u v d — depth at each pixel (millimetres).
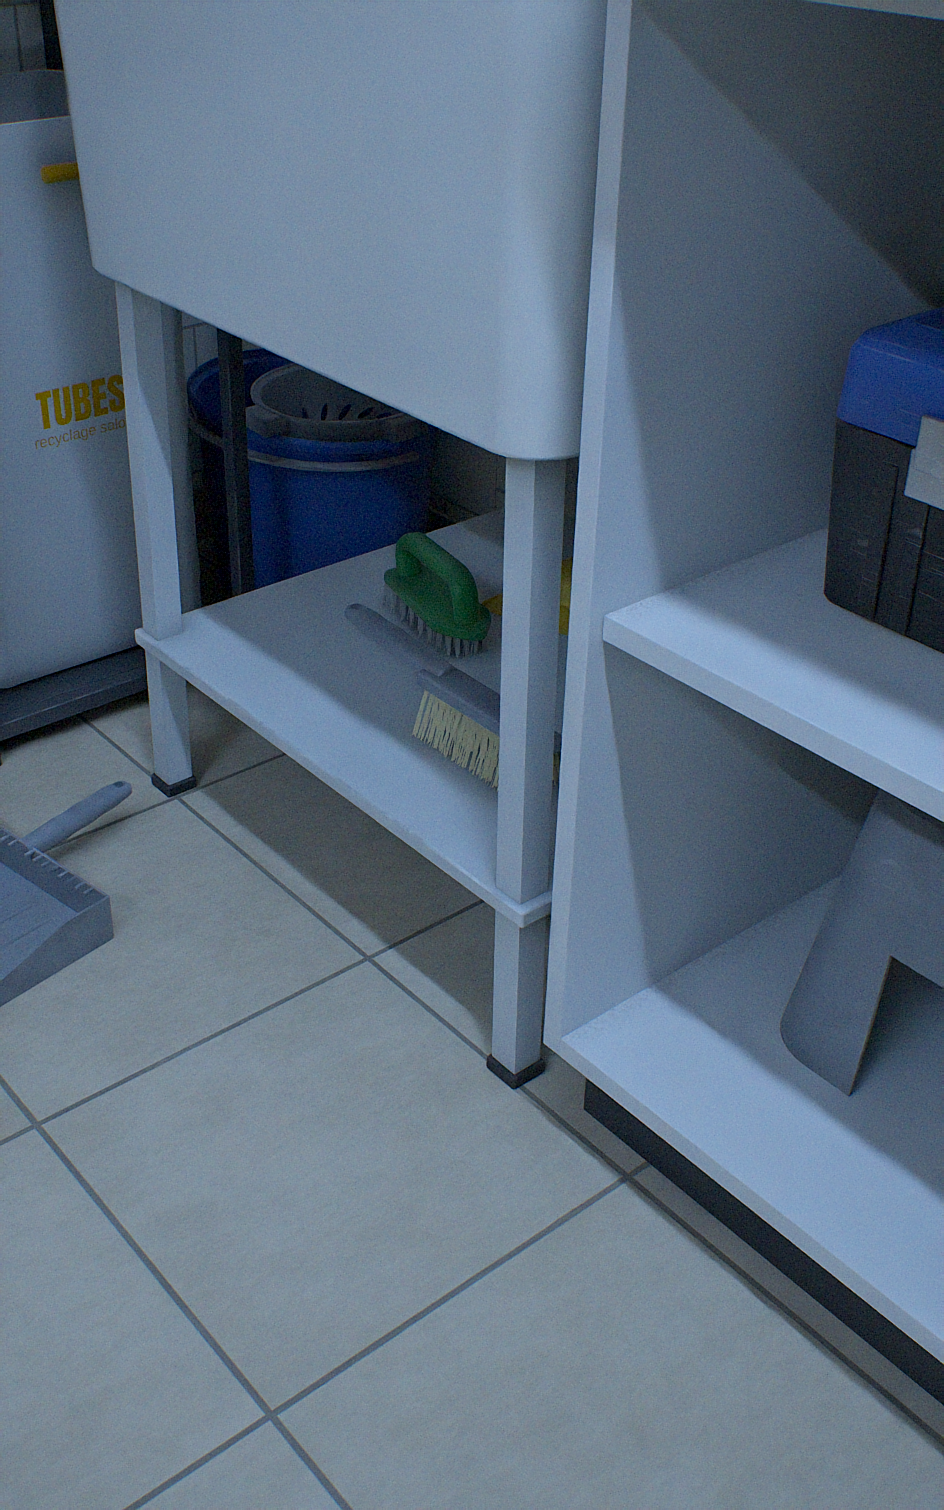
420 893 1536
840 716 915
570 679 1049
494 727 1342
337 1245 1174
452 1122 1280
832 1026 1143
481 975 1434
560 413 1008
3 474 1640
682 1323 1118
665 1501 1004
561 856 1119
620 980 1215
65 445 1671
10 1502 1000
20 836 1612
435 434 2070
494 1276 1151
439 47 941
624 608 1029
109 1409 1057
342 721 1451
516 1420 1052
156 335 1431
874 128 996
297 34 1044
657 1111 1130
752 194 949
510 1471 1021
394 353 1082
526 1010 1282
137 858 1581
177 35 1155
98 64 1257
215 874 1560
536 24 882
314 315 1142
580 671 1038
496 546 1772
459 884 1549
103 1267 1155
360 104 1018
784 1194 1066
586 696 1045
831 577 1026
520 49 892
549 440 1017
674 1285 1145
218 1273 1152
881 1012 1221
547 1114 1288
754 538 1092
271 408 1851
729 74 897
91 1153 1249
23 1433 1041
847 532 1001
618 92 857
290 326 1172
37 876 1528
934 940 1061
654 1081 1156
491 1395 1068
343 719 1454
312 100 1056
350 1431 1044
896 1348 1082
